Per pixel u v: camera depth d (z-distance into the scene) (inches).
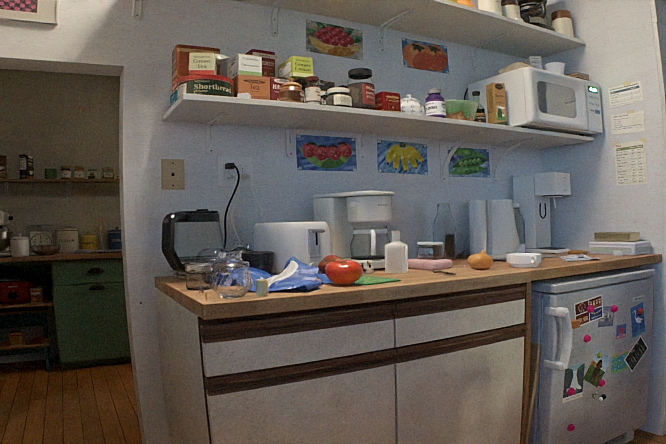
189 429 47.55
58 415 87.37
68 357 116.15
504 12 75.68
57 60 53.52
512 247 80.57
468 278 51.76
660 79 71.29
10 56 51.04
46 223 128.46
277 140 67.05
